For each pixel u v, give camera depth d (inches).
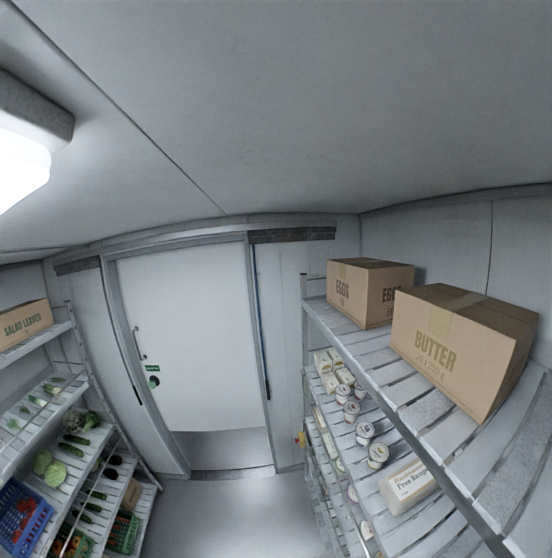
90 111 3.03
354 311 21.89
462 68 2.53
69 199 7.81
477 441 5.27
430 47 2.39
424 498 9.72
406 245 27.02
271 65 4.02
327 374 31.57
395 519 9.46
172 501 36.19
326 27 2.65
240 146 9.36
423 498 9.69
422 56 2.81
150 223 26.36
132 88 3.23
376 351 16.16
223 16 2.12
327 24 2.55
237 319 42.32
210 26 2.30
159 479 42.29
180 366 41.41
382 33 2.51
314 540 29.50
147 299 36.70
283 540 29.96
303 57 3.74
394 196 21.94
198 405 44.55
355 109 6.26
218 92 4.87
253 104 5.92
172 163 9.48
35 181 2.19
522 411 4.96
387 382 11.75
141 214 19.33
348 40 2.98
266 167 13.07
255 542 29.06
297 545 28.45
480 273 14.56
